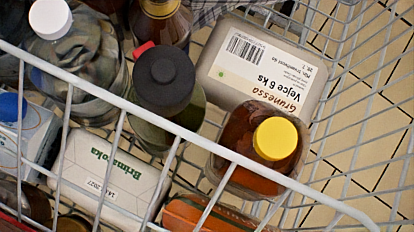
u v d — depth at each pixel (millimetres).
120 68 498
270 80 633
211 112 1238
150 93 387
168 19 514
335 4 1340
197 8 603
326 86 708
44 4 382
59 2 382
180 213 481
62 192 515
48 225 554
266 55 638
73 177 515
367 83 1293
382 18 1344
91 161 519
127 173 518
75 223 556
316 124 697
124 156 522
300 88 633
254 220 534
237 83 630
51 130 511
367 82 1294
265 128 419
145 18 516
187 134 299
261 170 298
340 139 1250
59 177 377
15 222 431
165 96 387
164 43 545
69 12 385
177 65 389
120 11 563
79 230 555
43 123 480
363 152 1247
